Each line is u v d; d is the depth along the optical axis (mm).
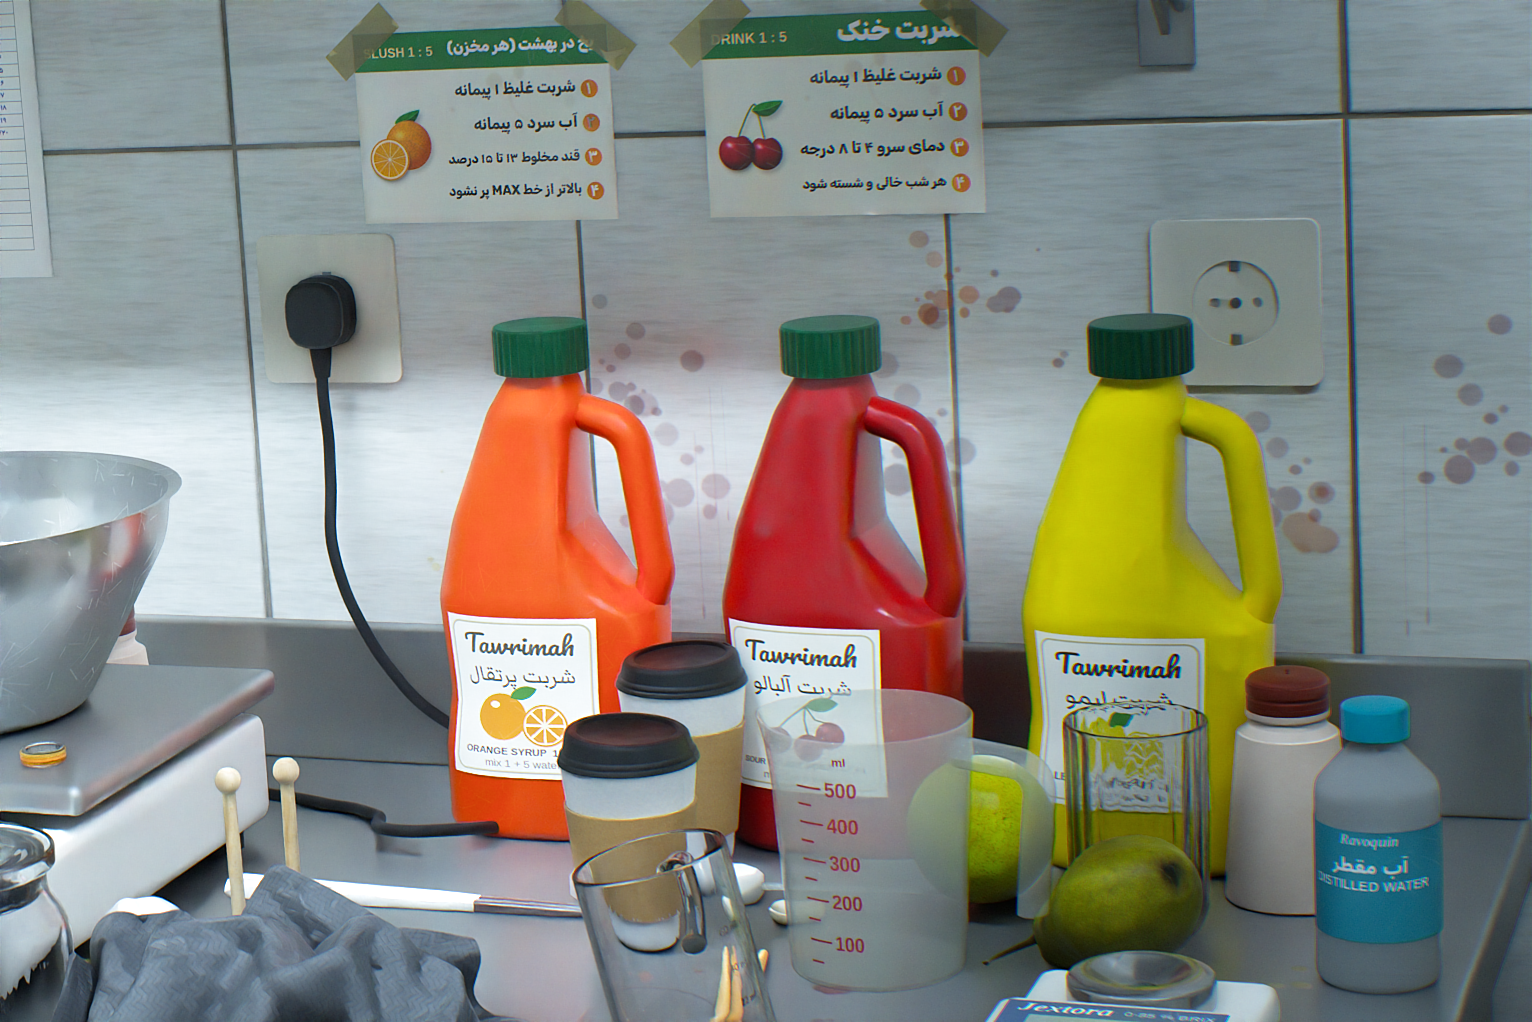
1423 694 1795
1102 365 1736
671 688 1799
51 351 2133
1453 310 1764
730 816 1822
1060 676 1756
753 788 1844
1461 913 1660
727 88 1912
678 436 1963
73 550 1787
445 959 1593
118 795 1799
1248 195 1800
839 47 1880
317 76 2021
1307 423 1807
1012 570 1892
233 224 2063
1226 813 1733
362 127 2012
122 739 1818
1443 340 1769
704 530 1967
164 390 2103
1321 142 1778
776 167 1908
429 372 2024
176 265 2084
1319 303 1790
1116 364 1728
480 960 1599
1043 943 1629
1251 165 1796
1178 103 1807
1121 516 1732
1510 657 1782
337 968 1548
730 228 1928
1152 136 1816
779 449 1815
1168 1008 1482
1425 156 1756
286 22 2024
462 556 1896
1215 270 1812
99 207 2100
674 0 1918
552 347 1865
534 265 1983
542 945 1735
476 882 1840
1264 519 1727
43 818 1770
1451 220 1756
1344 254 1784
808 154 1898
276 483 2081
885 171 1881
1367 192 1772
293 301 2023
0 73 2111
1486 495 1773
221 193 2063
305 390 2062
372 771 2056
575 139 1956
